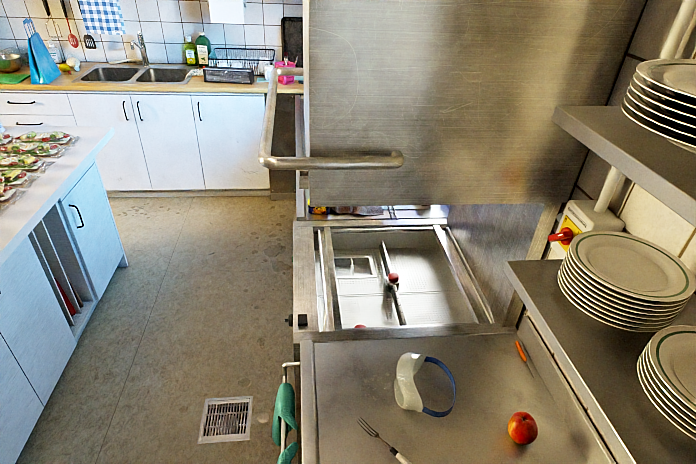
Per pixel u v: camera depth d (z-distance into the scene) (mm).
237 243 3042
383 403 1105
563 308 682
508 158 987
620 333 644
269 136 983
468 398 1129
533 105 920
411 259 1801
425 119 913
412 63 845
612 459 935
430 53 837
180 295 2594
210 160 3301
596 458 974
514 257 1252
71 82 2940
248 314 2494
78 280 2271
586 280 646
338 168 904
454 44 833
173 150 3226
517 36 836
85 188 2258
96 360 2188
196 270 2787
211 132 3178
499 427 1066
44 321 1872
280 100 3099
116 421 1928
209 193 3535
